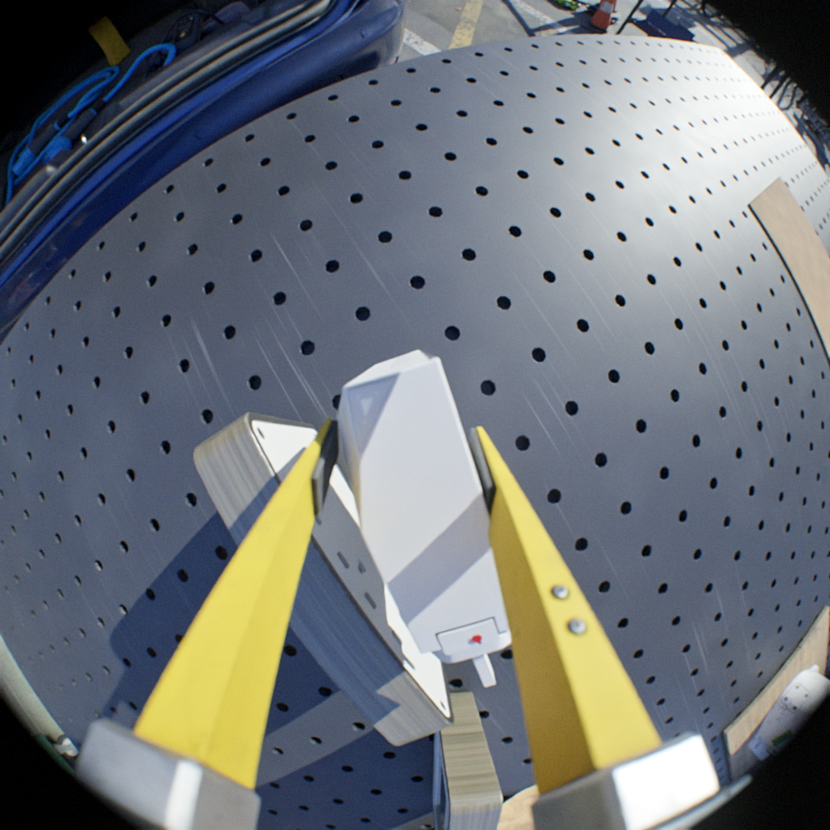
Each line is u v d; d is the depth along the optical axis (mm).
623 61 346
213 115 469
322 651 135
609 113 323
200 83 425
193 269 289
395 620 176
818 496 286
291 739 250
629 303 297
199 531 269
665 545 277
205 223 294
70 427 272
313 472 90
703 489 283
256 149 304
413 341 288
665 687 261
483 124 312
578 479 281
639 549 276
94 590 257
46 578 253
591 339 292
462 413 283
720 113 344
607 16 1125
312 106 311
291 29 434
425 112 312
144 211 295
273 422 180
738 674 261
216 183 299
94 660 246
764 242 316
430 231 297
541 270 297
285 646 267
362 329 288
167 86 395
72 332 281
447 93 316
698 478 283
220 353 283
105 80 543
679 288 301
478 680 262
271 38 427
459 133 310
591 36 347
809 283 312
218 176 300
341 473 272
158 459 273
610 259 300
